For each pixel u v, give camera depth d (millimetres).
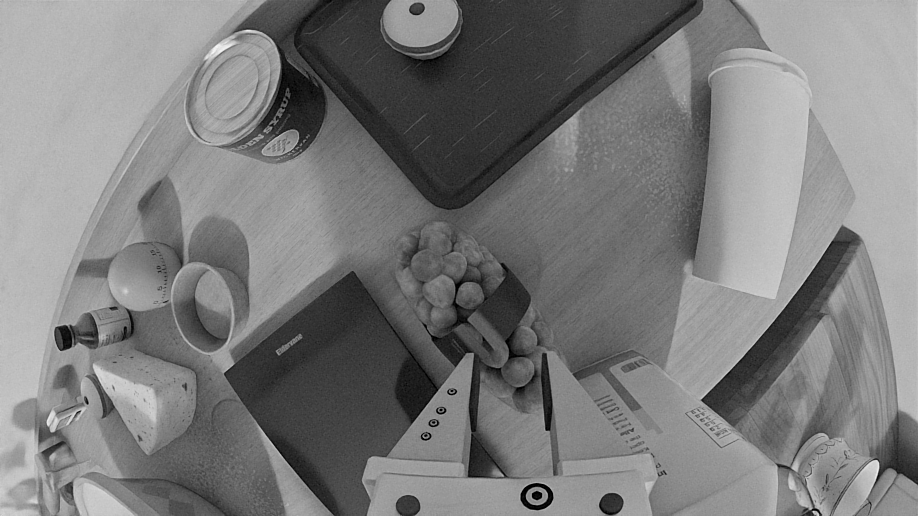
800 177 211
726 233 233
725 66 224
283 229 307
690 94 284
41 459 266
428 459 123
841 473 211
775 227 213
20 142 124
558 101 289
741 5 266
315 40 293
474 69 290
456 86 292
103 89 182
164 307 319
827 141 276
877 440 303
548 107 289
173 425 283
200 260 313
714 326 295
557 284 299
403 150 291
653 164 290
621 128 289
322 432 300
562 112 276
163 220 313
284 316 311
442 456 124
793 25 224
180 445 329
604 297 298
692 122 286
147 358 310
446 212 300
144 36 182
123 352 326
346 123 299
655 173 290
